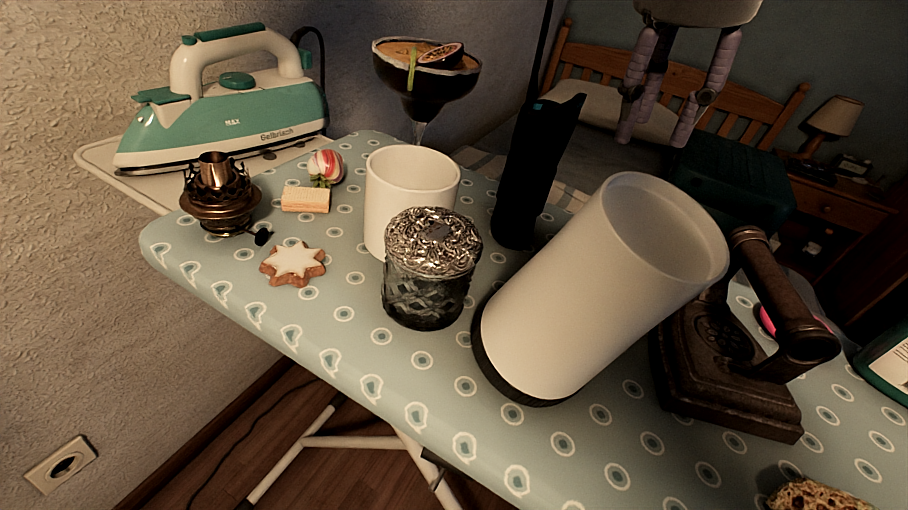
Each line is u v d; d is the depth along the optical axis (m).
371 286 0.379
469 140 1.834
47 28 0.459
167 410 0.881
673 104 2.288
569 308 0.229
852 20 1.806
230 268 0.366
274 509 0.958
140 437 0.845
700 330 0.357
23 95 0.465
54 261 0.565
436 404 0.298
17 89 0.459
